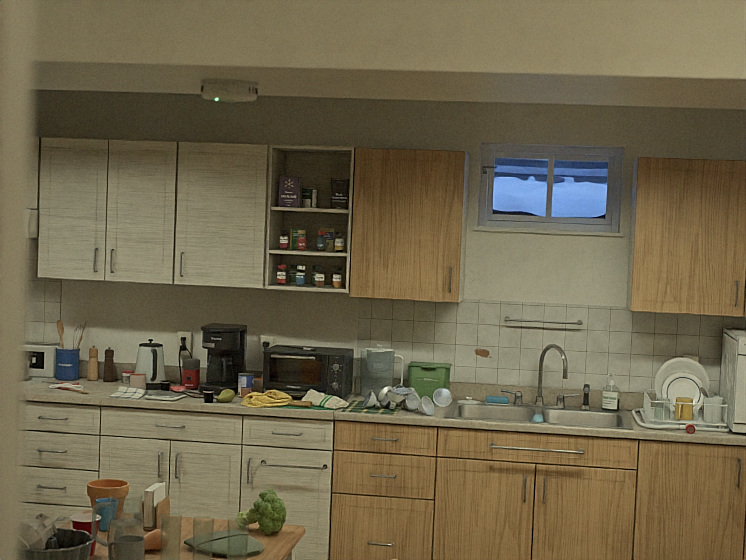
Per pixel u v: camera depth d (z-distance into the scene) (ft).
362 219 19.890
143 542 12.086
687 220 19.198
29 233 20.330
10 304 2.691
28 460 19.819
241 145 20.086
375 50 8.812
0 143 2.604
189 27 8.988
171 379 21.470
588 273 20.510
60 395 19.652
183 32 8.996
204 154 20.177
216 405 19.310
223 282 20.240
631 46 8.569
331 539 19.242
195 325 21.469
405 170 19.756
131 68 9.421
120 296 21.628
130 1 9.038
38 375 21.625
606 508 18.640
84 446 19.679
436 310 20.858
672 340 20.352
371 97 11.034
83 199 20.494
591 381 20.565
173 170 20.261
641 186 19.267
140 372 20.642
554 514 18.751
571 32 8.620
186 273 20.317
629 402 20.455
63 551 11.951
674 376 19.671
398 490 19.060
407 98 10.990
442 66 8.753
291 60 8.898
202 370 21.387
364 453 19.104
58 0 9.112
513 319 20.504
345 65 8.847
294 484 19.242
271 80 9.898
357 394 21.037
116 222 20.433
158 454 19.402
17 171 2.787
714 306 19.206
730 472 18.365
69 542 12.652
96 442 19.648
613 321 20.467
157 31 9.022
